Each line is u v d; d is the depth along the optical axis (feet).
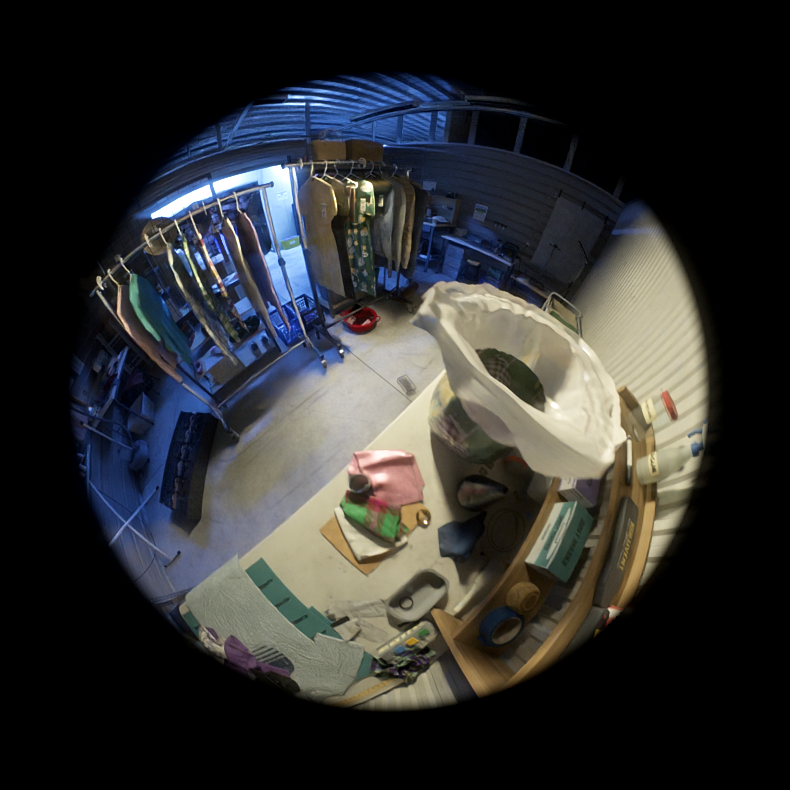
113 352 2.741
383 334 6.471
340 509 1.653
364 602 1.138
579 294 5.270
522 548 0.989
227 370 4.551
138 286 0.983
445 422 1.590
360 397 5.128
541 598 0.659
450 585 1.254
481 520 1.577
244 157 2.562
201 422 3.860
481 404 0.651
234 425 4.396
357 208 3.092
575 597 0.288
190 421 3.816
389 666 0.605
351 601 1.134
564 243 4.686
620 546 0.306
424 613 1.007
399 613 1.035
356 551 1.410
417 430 2.189
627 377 1.420
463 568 1.356
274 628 0.750
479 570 1.326
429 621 1.004
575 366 1.169
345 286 4.434
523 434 0.558
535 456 0.535
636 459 0.622
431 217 7.409
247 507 3.322
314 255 3.786
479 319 1.539
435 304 1.116
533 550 0.924
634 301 1.442
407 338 6.425
